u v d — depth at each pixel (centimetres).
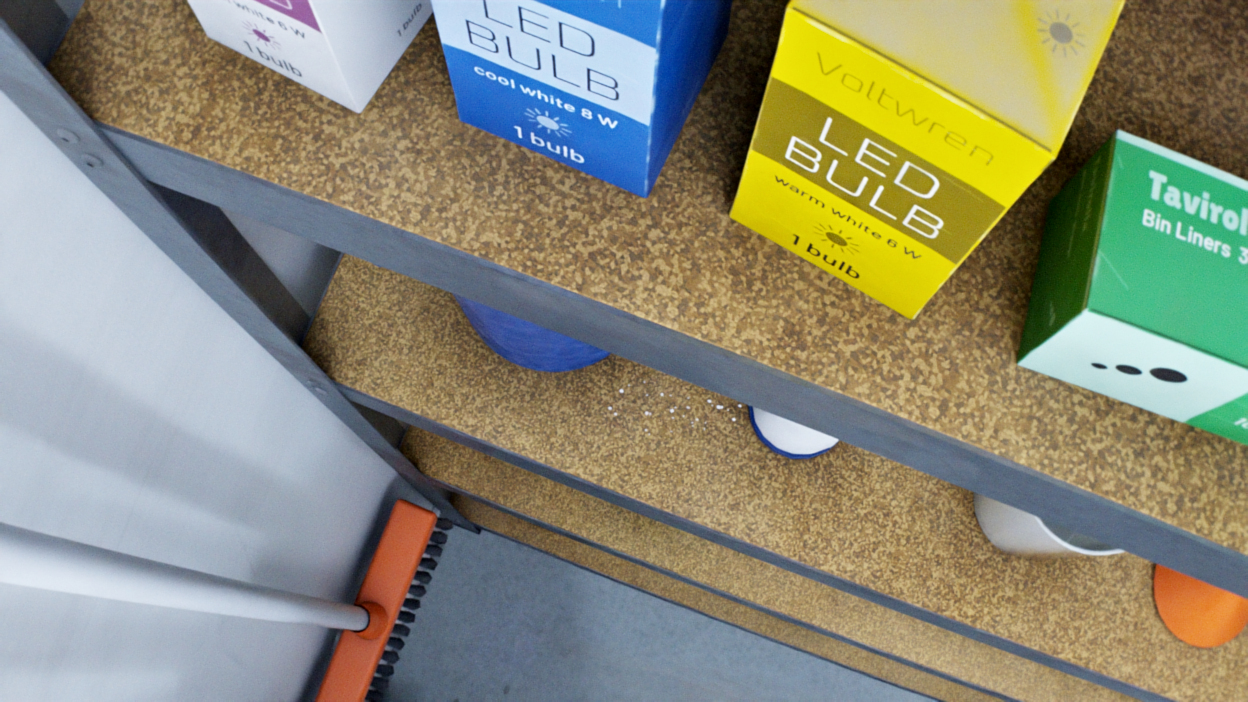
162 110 35.3
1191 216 28.5
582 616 153.8
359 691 113.4
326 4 29.4
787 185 30.3
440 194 34.6
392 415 74.7
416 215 34.4
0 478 47.5
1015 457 32.7
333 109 35.2
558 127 32.3
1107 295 28.0
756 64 35.4
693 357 34.9
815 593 104.9
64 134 36.2
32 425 48.9
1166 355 28.7
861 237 30.6
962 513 69.4
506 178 34.6
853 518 69.4
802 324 33.6
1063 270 30.9
